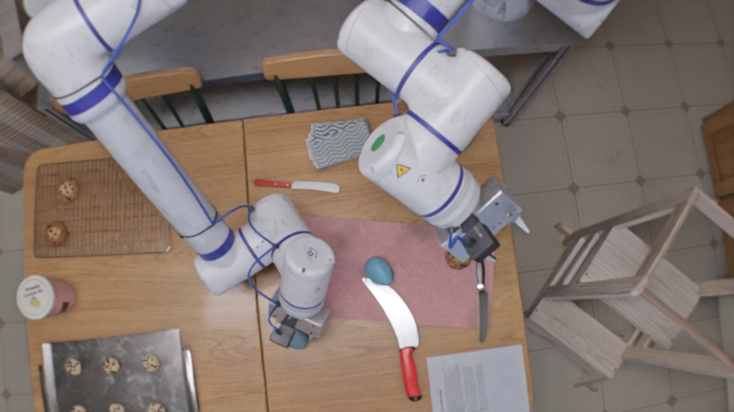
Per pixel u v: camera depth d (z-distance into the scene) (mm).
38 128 1836
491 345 1309
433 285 1332
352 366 1303
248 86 1955
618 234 1627
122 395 1289
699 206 1259
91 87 792
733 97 2209
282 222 1125
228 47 1447
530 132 2180
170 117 1938
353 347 1311
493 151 1393
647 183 2141
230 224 1364
